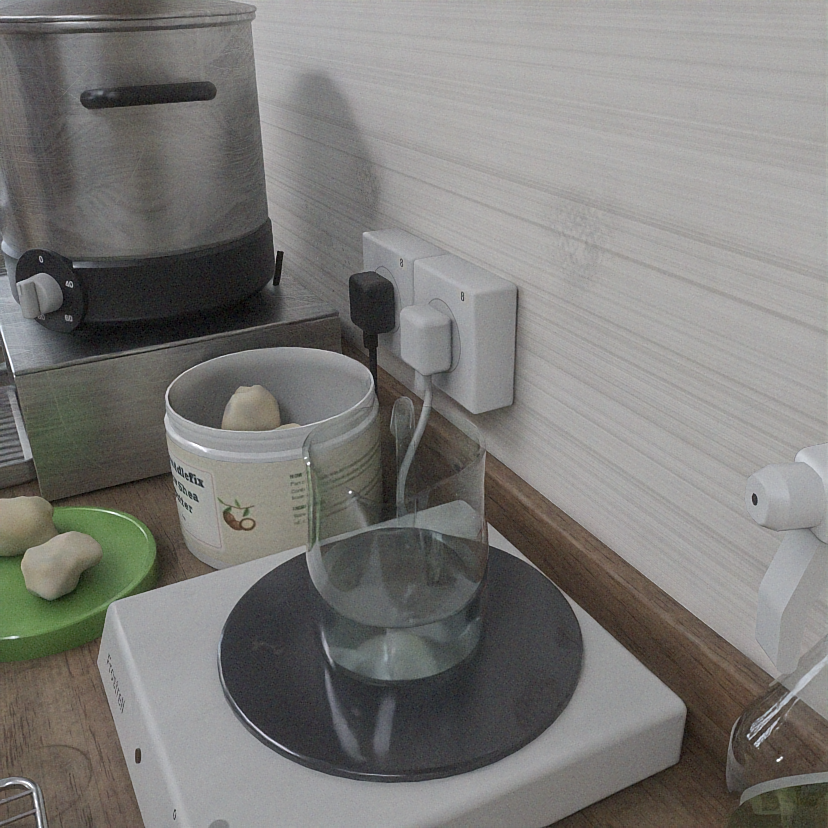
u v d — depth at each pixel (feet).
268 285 2.680
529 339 1.858
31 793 1.364
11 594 1.872
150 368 2.274
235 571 1.755
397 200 2.266
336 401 2.300
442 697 1.417
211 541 1.991
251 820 1.236
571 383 1.757
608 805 1.440
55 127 2.075
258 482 1.885
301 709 1.399
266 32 2.838
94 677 1.726
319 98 2.572
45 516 1.992
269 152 3.066
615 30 1.431
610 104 1.480
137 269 2.226
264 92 2.978
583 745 1.347
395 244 2.124
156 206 2.185
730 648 1.478
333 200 2.646
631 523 1.682
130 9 2.009
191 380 2.158
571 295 1.693
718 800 1.445
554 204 1.678
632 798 1.451
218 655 1.517
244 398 2.152
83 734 1.596
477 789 1.276
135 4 2.048
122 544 2.030
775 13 1.161
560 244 1.689
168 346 2.274
